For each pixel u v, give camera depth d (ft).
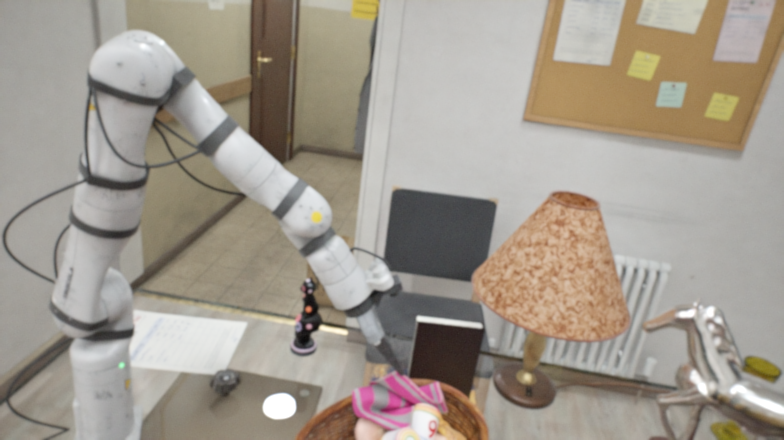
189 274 9.961
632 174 7.037
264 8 13.075
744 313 7.540
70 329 2.798
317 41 17.036
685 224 7.187
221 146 2.485
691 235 7.232
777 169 6.771
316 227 2.666
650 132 6.762
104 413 3.087
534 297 3.453
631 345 7.508
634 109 6.703
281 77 15.155
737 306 7.516
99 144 2.319
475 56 6.760
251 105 13.122
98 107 2.180
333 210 13.762
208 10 10.280
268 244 11.506
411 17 6.693
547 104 6.823
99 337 2.957
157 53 2.253
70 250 2.624
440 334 3.750
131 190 2.483
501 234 7.601
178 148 9.989
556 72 6.666
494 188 7.364
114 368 3.018
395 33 6.739
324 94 17.636
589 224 3.459
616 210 7.245
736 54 6.321
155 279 9.659
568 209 3.474
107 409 3.085
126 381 3.131
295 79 16.357
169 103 2.495
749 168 6.811
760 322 7.558
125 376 3.113
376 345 3.006
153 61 2.193
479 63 6.784
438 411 3.234
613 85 6.632
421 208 6.808
